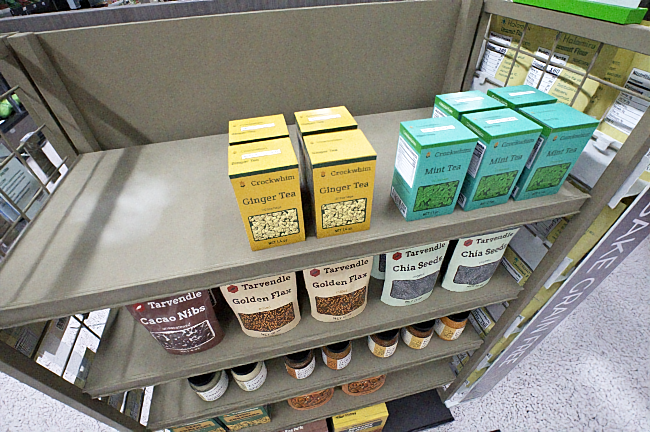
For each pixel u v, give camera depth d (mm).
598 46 477
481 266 591
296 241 416
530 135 383
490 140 373
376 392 985
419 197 414
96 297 374
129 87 601
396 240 434
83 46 539
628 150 413
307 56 638
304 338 578
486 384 1041
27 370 430
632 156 410
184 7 557
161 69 593
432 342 824
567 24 464
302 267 423
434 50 689
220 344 577
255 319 536
